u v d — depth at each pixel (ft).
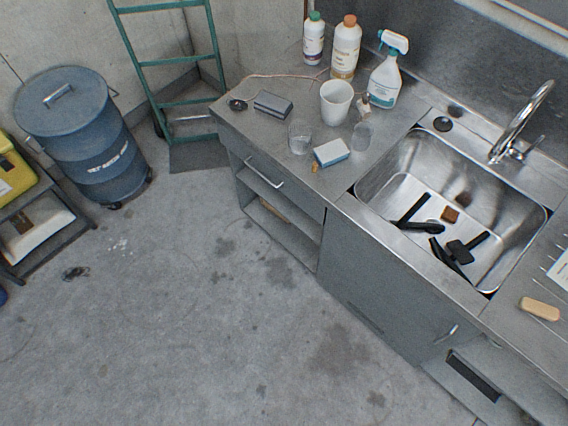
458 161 4.436
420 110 4.609
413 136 4.596
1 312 6.554
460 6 3.675
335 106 4.188
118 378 6.072
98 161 6.158
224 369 6.118
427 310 4.189
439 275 3.696
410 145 4.726
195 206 7.434
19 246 6.578
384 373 6.067
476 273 4.522
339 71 4.618
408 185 5.066
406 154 4.862
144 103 8.128
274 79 4.857
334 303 6.570
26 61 5.921
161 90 8.257
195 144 8.068
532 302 3.458
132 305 6.589
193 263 6.917
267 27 5.961
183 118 7.955
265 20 5.884
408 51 4.423
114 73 7.165
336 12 4.789
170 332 6.382
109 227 7.253
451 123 4.483
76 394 5.973
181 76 8.430
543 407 4.301
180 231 7.201
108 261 6.950
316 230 5.569
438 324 4.224
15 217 6.695
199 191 7.582
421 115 4.574
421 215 4.868
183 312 6.527
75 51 6.382
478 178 4.387
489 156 4.277
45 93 5.781
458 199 4.811
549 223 3.928
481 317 3.514
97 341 6.327
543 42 3.388
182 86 8.619
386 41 3.959
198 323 6.443
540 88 3.111
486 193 4.442
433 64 4.304
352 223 3.996
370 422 5.763
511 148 4.074
